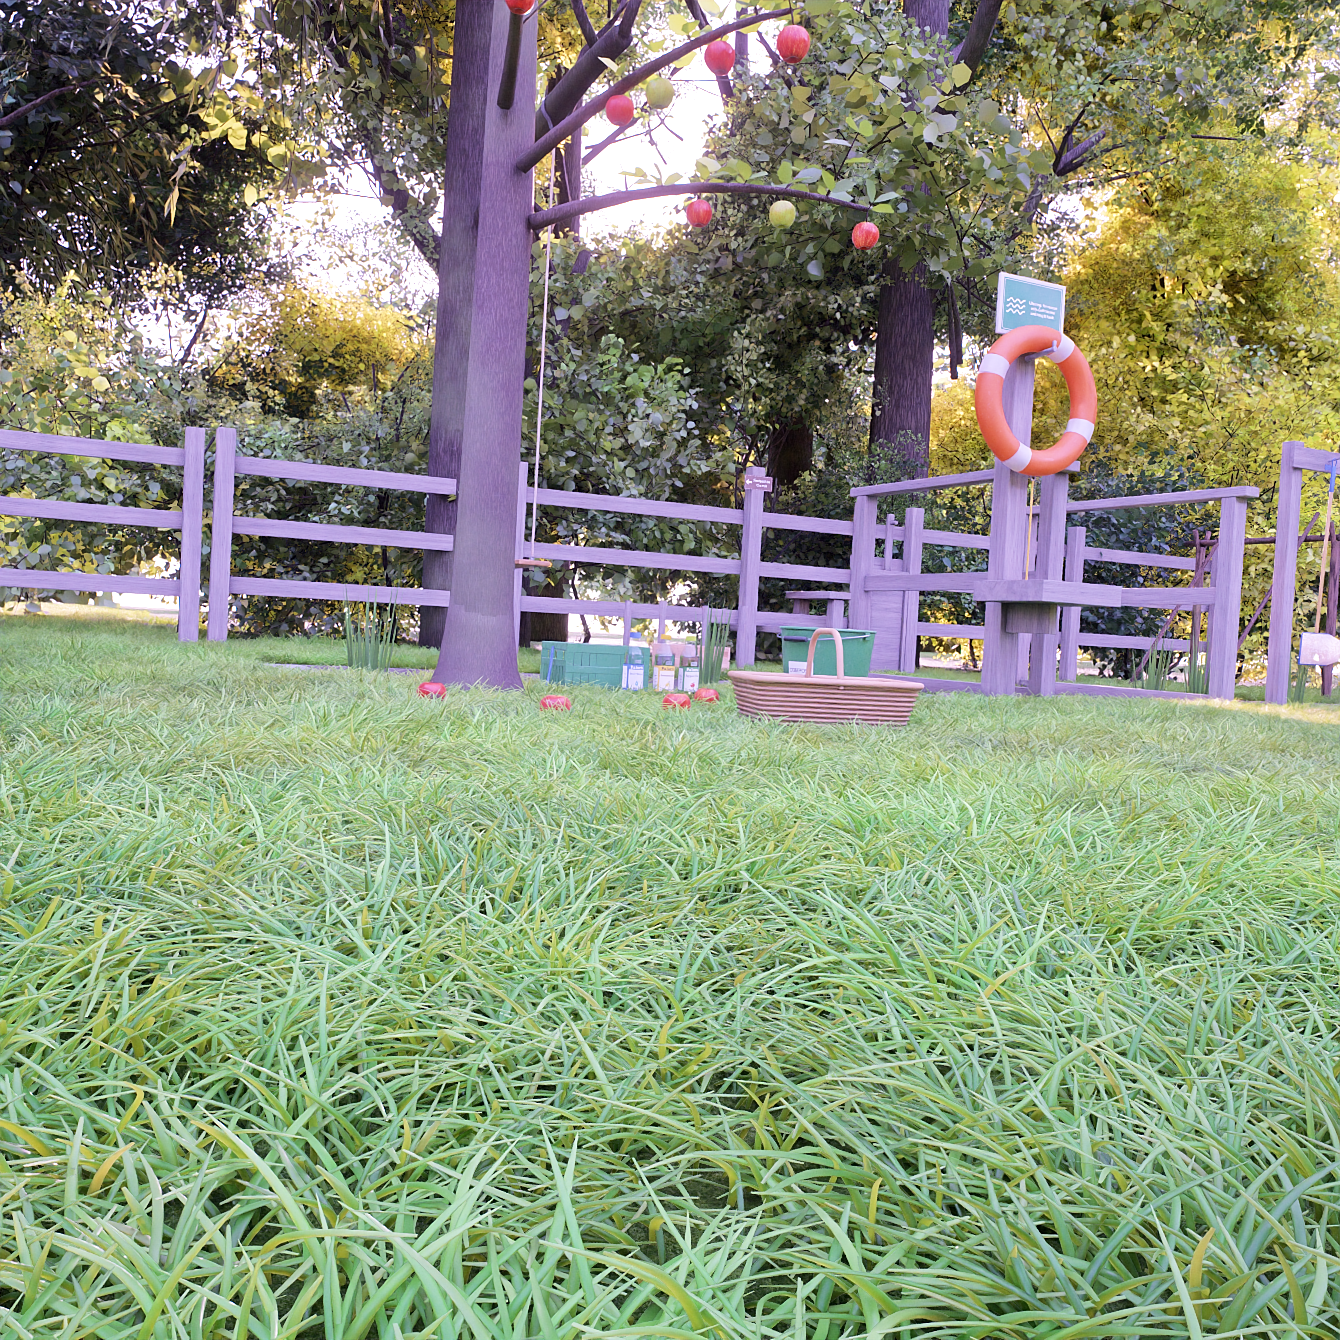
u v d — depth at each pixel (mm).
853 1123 513
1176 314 10050
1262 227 13520
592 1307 340
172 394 7743
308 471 6838
